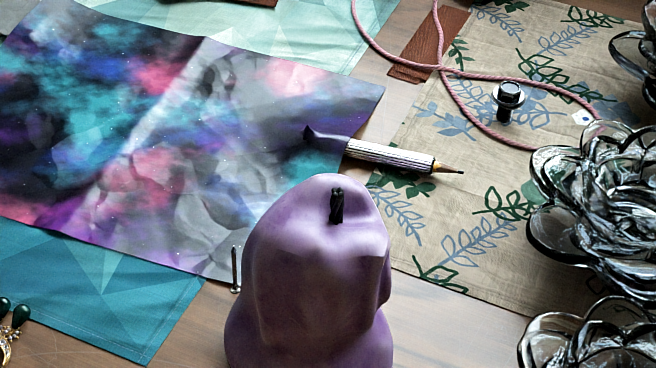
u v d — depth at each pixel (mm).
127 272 561
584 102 684
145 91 679
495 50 731
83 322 534
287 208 451
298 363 477
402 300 555
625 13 774
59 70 693
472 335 538
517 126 667
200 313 543
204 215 595
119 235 581
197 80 690
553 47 736
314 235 437
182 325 536
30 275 557
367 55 722
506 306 553
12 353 519
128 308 542
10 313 538
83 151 633
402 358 525
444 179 627
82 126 651
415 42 733
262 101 677
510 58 724
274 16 753
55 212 592
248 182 618
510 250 584
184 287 555
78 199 598
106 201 601
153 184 613
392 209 606
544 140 658
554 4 778
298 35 736
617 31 754
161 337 529
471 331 540
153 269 564
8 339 522
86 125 652
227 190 612
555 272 573
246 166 628
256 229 456
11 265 562
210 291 554
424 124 666
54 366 514
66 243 576
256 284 456
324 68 708
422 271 570
